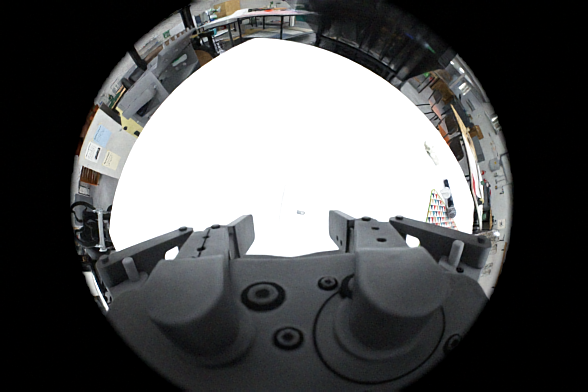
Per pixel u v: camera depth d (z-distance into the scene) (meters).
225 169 0.270
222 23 0.716
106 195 0.901
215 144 0.276
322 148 0.291
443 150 0.352
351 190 0.283
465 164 1.667
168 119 0.278
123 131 0.573
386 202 0.286
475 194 0.578
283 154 0.283
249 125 0.287
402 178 0.300
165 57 0.167
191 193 0.258
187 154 0.269
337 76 0.338
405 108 0.352
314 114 0.303
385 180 0.293
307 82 0.321
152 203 0.245
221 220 0.257
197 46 0.731
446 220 0.298
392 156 0.306
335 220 0.090
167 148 0.267
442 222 0.294
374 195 0.286
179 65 0.454
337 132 0.300
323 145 0.292
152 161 0.258
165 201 0.250
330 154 0.290
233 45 1.459
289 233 0.263
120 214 0.221
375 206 0.282
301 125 0.295
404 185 0.297
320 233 0.267
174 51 0.206
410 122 0.340
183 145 0.271
